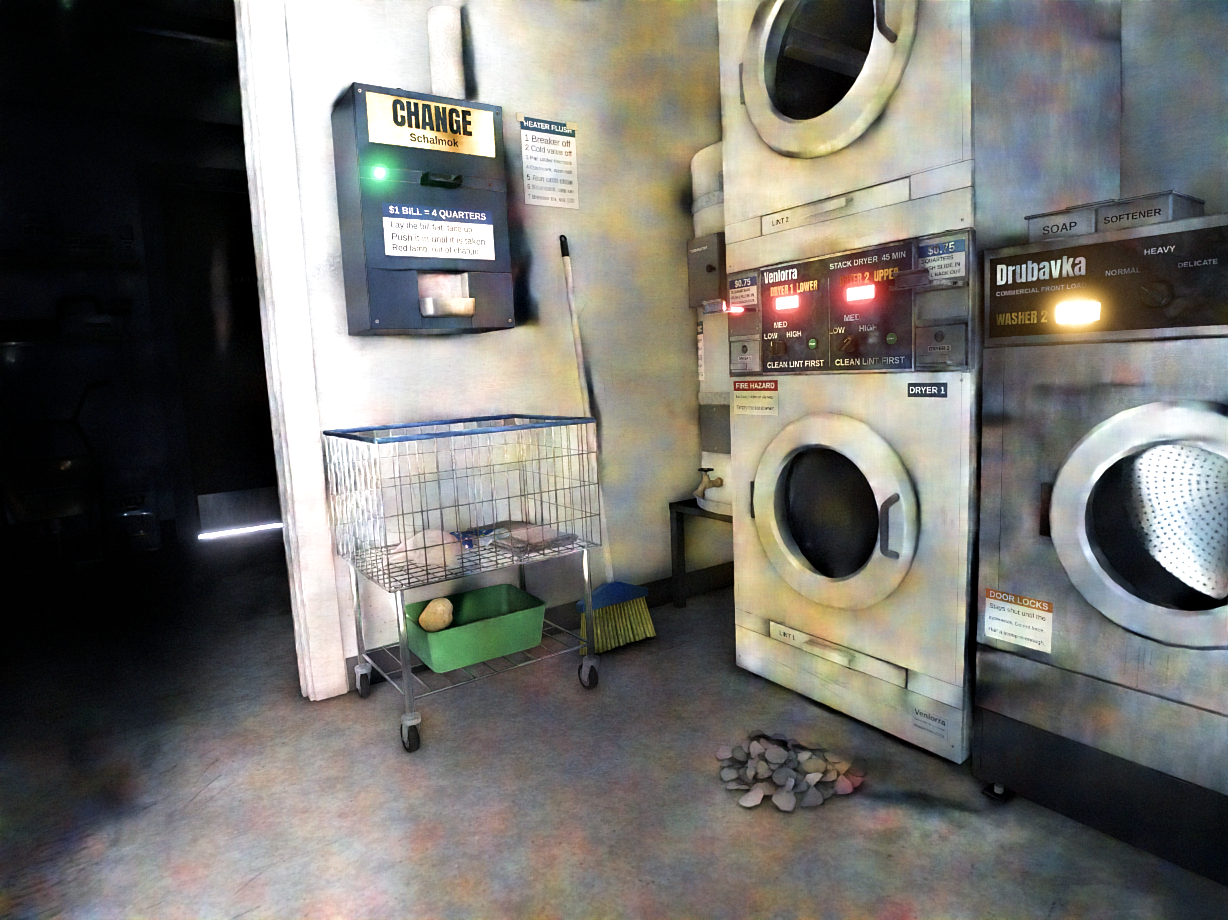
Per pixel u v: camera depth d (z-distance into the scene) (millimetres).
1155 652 1173
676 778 1538
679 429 2662
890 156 1464
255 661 2296
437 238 1844
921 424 1477
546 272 2299
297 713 1918
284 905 1196
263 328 1884
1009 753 1409
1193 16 1633
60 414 3748
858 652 1681
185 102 3712
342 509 2001
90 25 2840
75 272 3732
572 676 2087
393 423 2062
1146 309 1132
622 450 2524
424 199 1817
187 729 1844
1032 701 1360
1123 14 1753
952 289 1387
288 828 1412
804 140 1596
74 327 3606
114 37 2958
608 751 1663
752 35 1685
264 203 1815
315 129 1877
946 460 1439
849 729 1705
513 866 1279
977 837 1287
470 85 2105
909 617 1551
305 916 1169
